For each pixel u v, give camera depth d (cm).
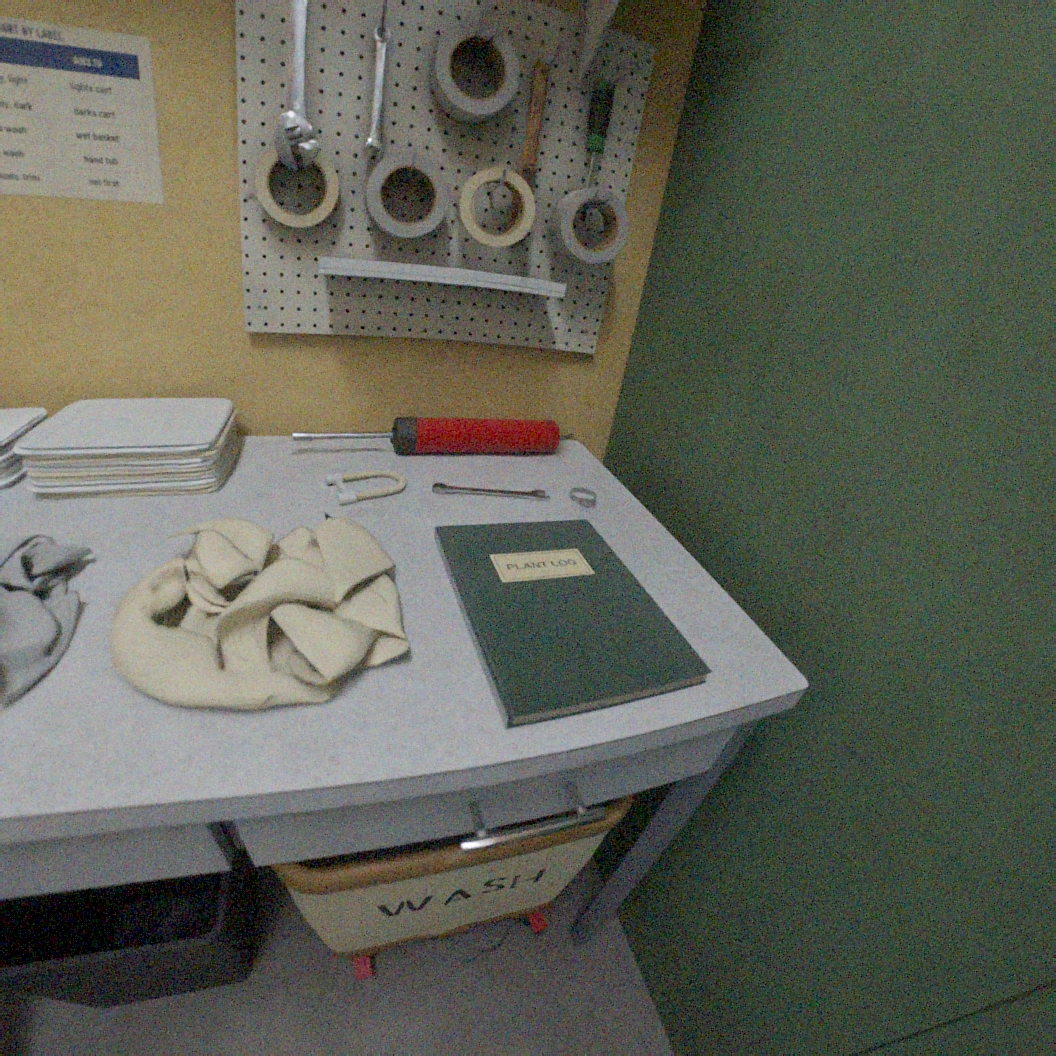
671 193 75.3
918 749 41.2
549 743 37.1
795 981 52.6
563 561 57.0
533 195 67.2
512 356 86.3
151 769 28.7
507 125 63.9
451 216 68.8
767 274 58.1
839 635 50.6
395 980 81.0
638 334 88.4
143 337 65.3
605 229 72.7
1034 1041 29.9
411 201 66.0
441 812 40.3
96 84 48.1
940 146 36.5
